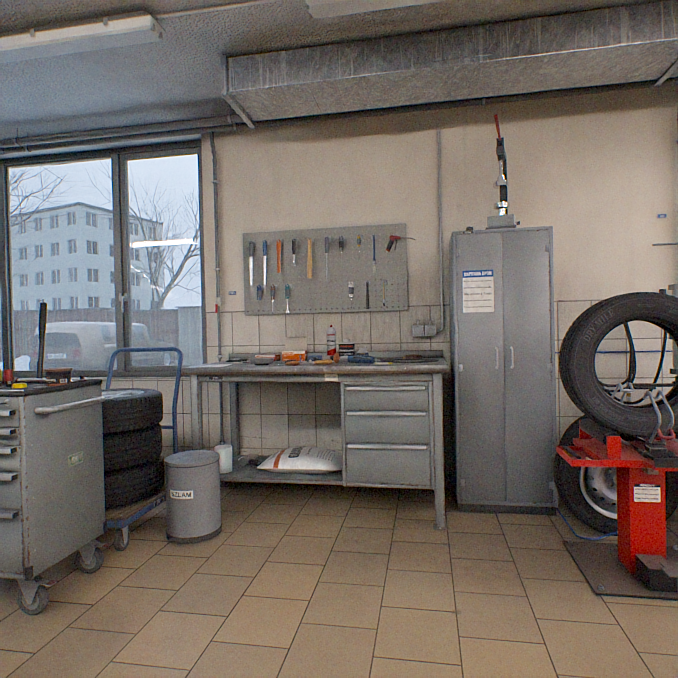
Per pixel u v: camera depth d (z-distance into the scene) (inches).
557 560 87.35
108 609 75.00
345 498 122.33
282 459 115.11
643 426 79.87
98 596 78.81
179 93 123.09
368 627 68.90
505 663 60.87
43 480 74.51
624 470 82.48
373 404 104.41
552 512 108.22
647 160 118.17
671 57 97.32
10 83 116.38
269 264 134.65
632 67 100.64
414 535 99.35
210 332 138.96
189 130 134.67
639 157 118.48
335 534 100.76
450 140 126.37
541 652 62.77
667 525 101.38
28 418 71.96
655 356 118.46
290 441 135.24
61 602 77.34
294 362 107.51
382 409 104.08
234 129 132.63
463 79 104.02
